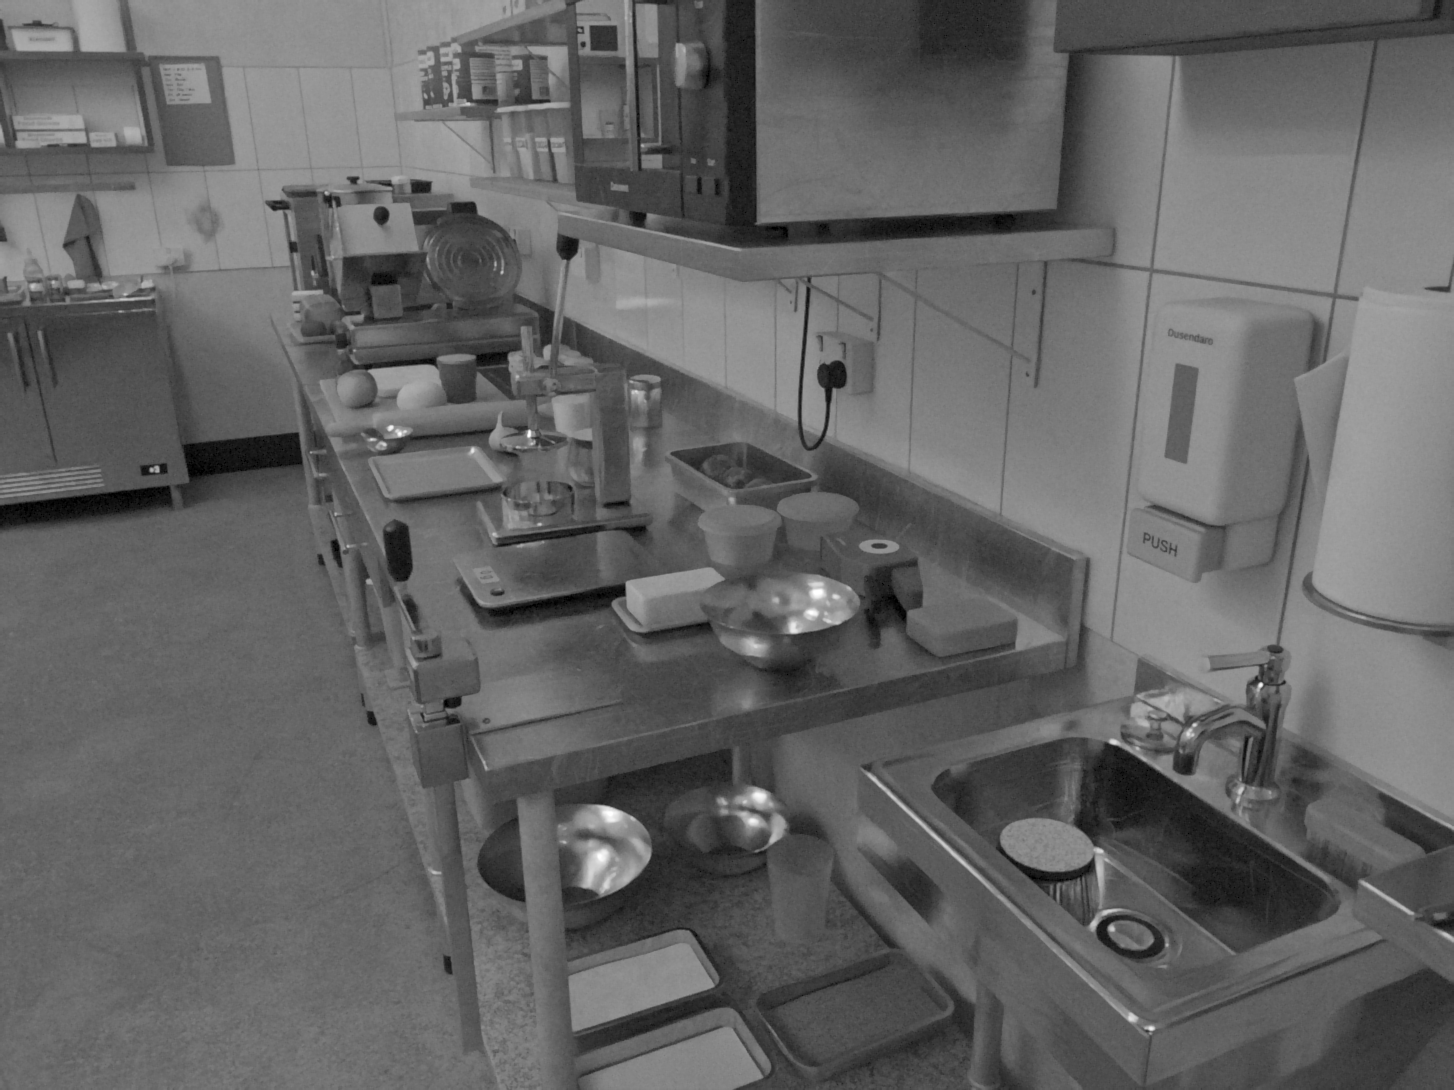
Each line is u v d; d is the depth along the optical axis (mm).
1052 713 1439
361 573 2902
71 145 4531
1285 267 1021
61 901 2356
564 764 1118
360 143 5134
